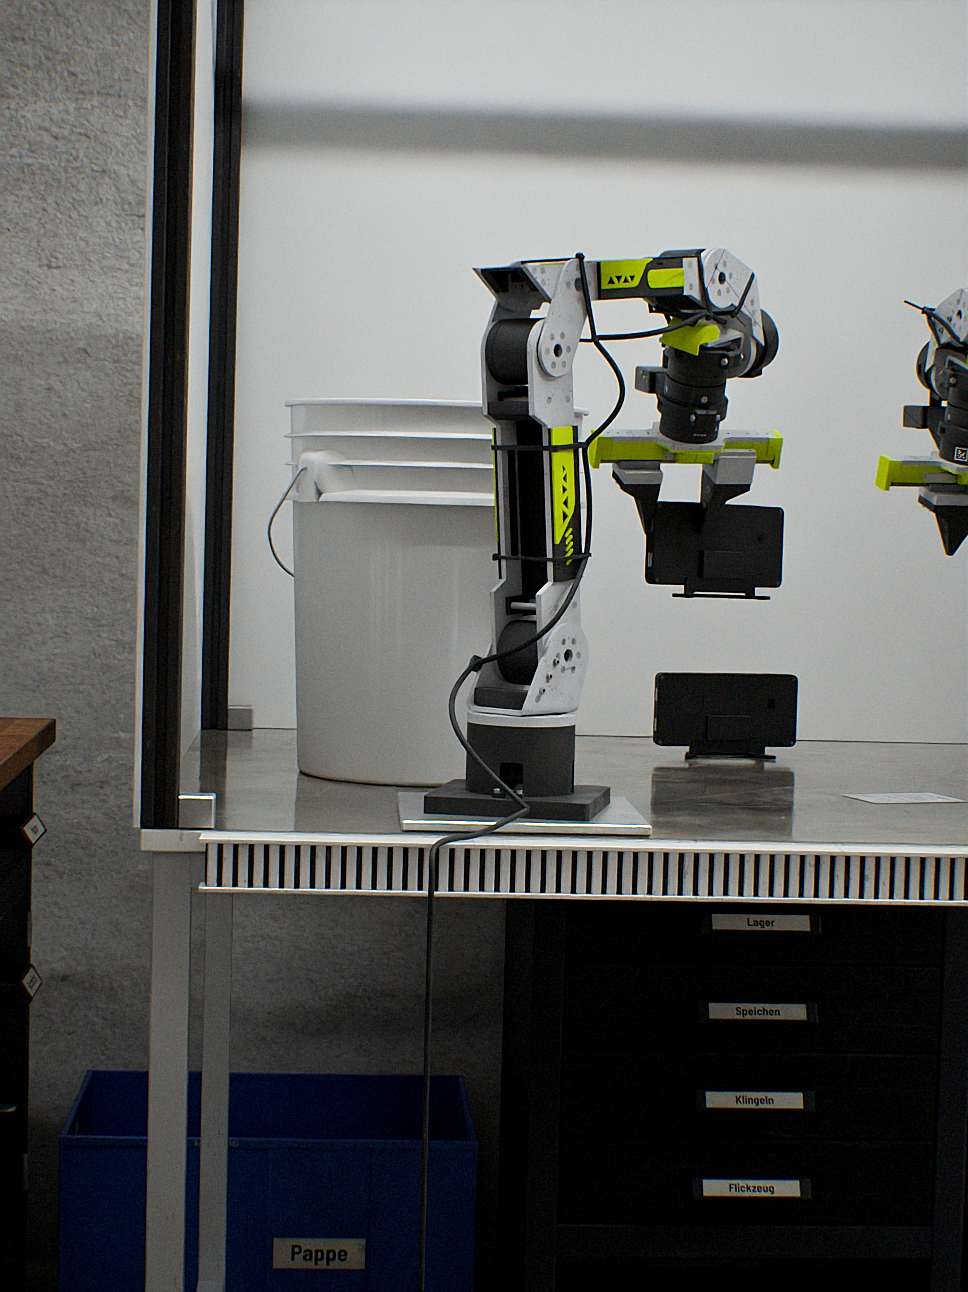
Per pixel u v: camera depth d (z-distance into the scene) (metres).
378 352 3.012
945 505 2.640
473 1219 3.350
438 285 3.012
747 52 3.016
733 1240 3.266
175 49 2.086
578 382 3.028
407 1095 3.721
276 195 2.995
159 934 2.130
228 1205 3.332
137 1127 3.699
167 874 2.127
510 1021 3.593
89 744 3.737
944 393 2.661
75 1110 3.454
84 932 3.762
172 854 2.127
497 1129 3.820
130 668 3.732
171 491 2.100
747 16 3.014
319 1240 3.342
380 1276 3.350
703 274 2.351
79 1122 3.556
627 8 3.005
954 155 3.037
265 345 3.004
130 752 3.740
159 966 2.132
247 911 3.772
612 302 3.024
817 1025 3.257
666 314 2.387
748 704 2.835
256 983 3.771
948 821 2.310
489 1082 3.814
